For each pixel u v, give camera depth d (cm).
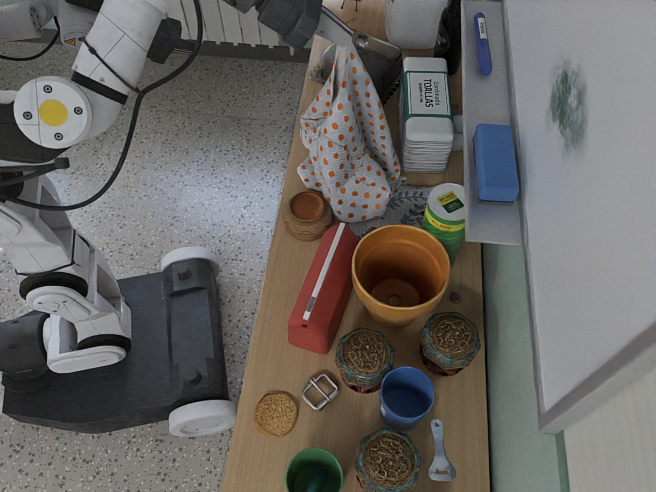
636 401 40.0
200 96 250.6
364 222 96.3
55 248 114.9
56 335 151.4
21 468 165.0
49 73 259.4
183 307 172.4
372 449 69.1
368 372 74.9
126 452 167.4
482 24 85.3
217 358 164.3
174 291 173.5
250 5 68.0
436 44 113.5
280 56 261.0
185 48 124.7
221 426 167.1
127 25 63.0
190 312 171.5
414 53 122.2
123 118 243.3
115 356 153.3
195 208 216.7
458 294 89.8
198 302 173.3
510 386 72.1
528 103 70.3
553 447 55.1
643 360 36.6
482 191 66.7
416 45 121.2
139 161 229.9
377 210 94.9
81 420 155.9
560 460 52.9
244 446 77.3
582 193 49.5
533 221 63.4
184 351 164.6
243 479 74.9
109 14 62.7
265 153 232.0
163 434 170.2
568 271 51.1
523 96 73.1
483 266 95.3
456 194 79.0
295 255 94.1
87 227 212.0
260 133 238.2
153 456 166.7
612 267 42.1
